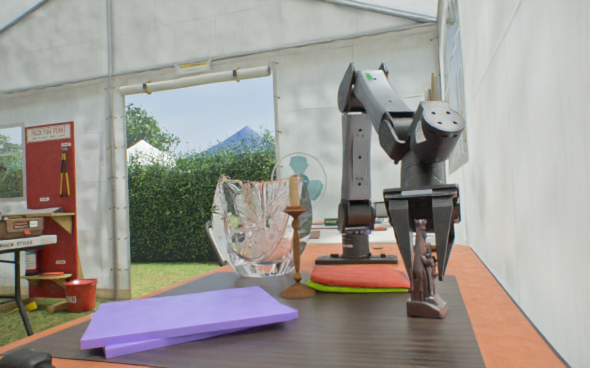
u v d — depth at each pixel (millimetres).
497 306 560
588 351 415
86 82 4135
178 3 3871
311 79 3426
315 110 3407
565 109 430
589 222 383
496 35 784
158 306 560
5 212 4452
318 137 3396
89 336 442
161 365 403
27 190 4109
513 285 748
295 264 677
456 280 732
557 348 508
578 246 414
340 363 389
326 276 730
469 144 1383
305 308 587
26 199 4366
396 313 544
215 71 3703
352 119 913
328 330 486
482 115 1040
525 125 594
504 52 716
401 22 3247
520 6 586
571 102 412
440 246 541
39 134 4070
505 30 698
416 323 499
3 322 3452
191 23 3826
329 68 3381
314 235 1687
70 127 3953
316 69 3409
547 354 393
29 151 4108
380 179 3243
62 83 4225
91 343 434
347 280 685
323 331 484
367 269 783
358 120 916
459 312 536
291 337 468
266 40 3591
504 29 706
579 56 389
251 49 3634
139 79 3950
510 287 777
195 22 3813
